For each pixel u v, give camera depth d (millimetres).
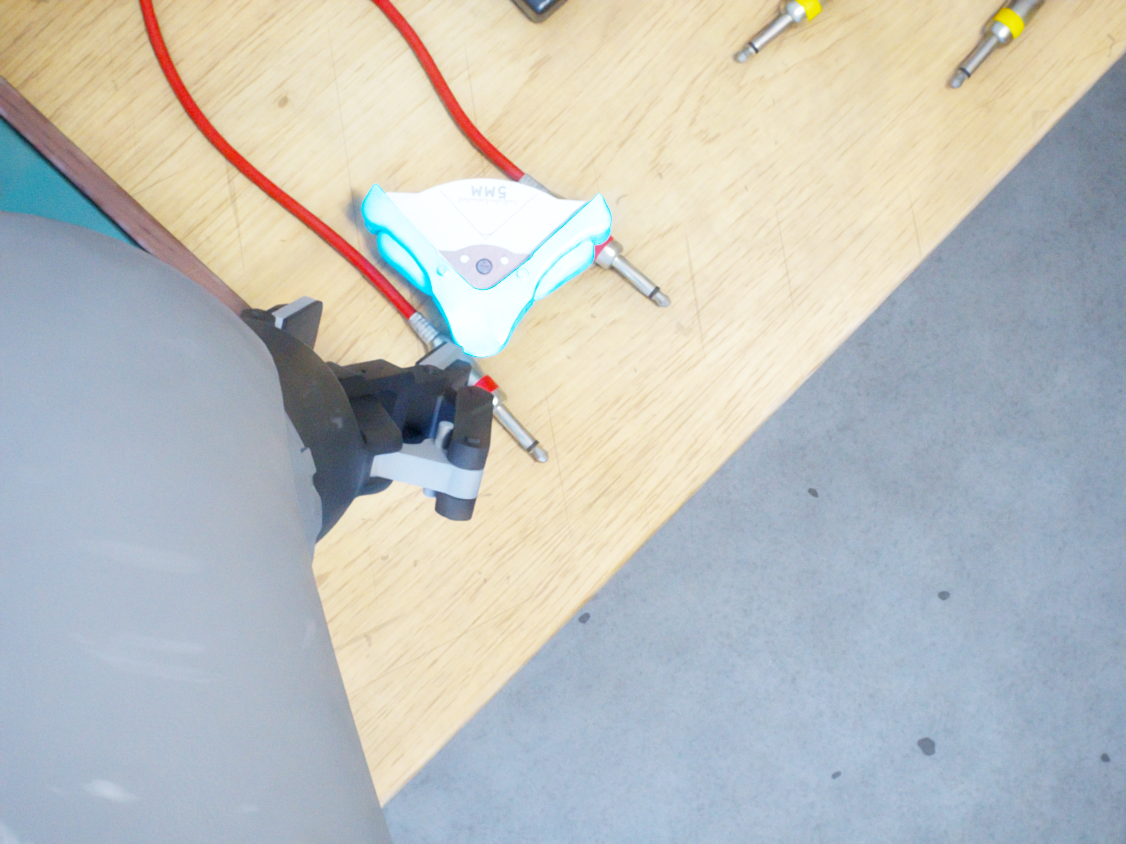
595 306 883
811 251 887
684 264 886
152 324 390
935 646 1619
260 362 420
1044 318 1660
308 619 357
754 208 890
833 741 1608
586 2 904
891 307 1661
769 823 1598
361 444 600
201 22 902
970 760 1606
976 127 896
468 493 623
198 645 326
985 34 898
